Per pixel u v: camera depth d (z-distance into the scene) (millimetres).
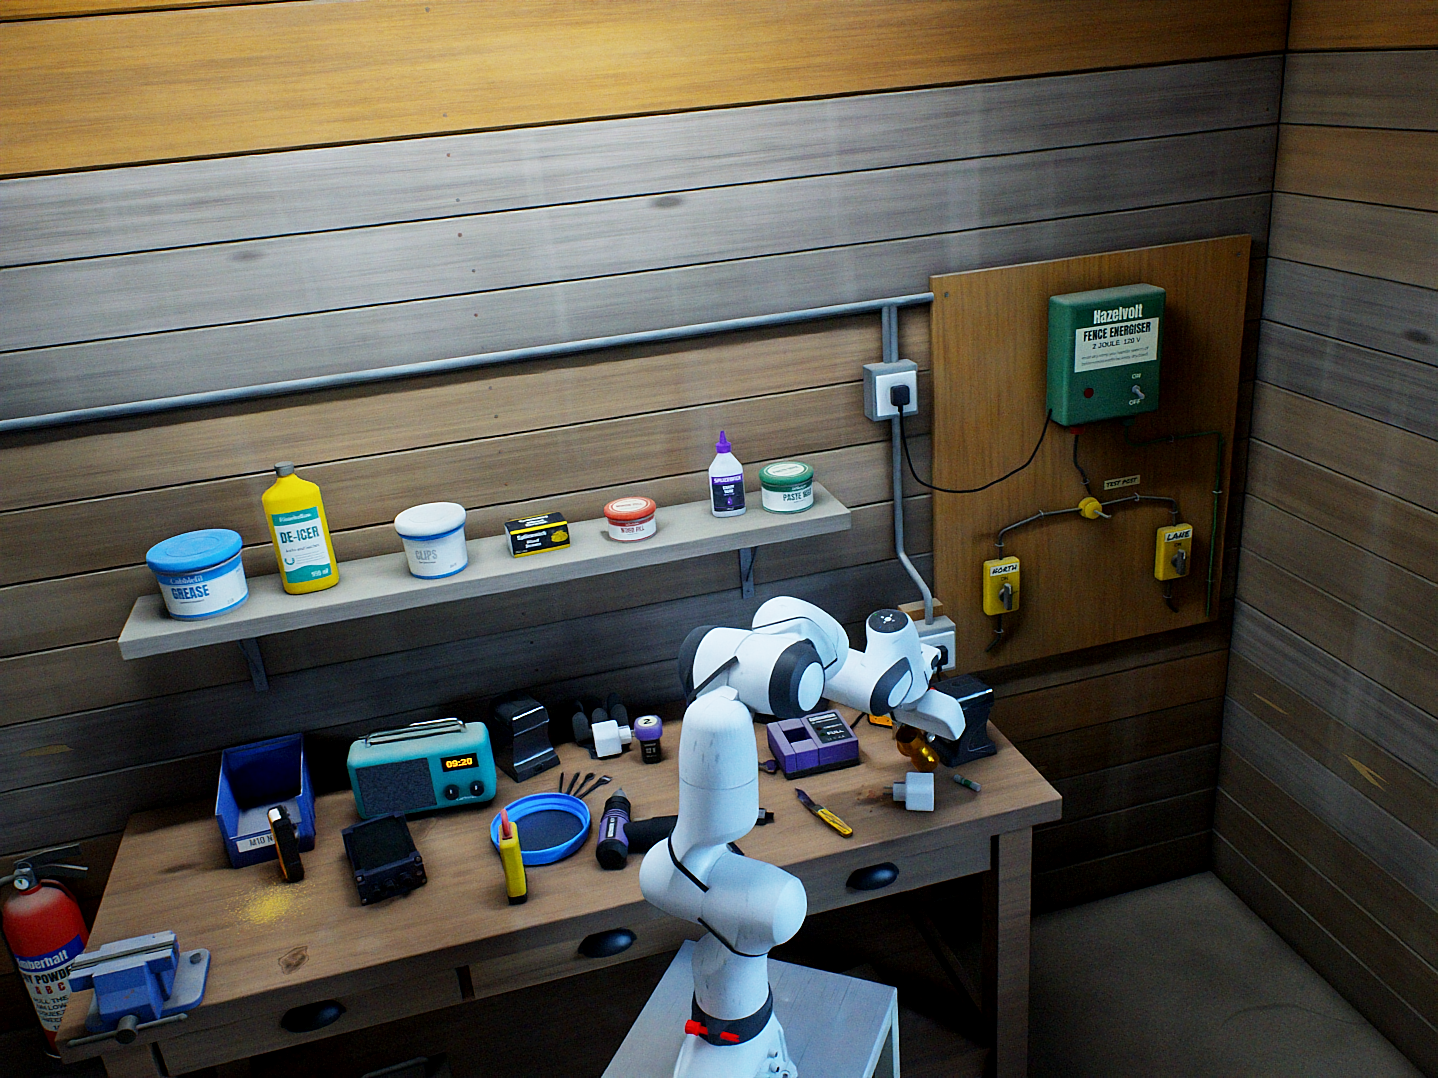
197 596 2067
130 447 2115
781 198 2264
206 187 1999
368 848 2097
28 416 2054
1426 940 2495
